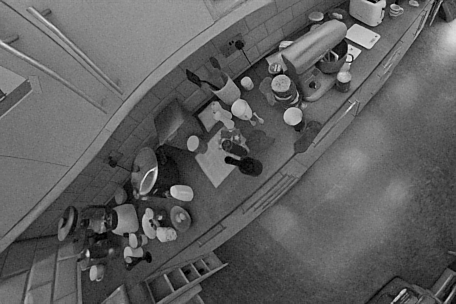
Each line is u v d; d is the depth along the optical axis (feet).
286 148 2.455
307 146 2.443
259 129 2.608
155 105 1.987
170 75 2.080
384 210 3.848
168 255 0.882
